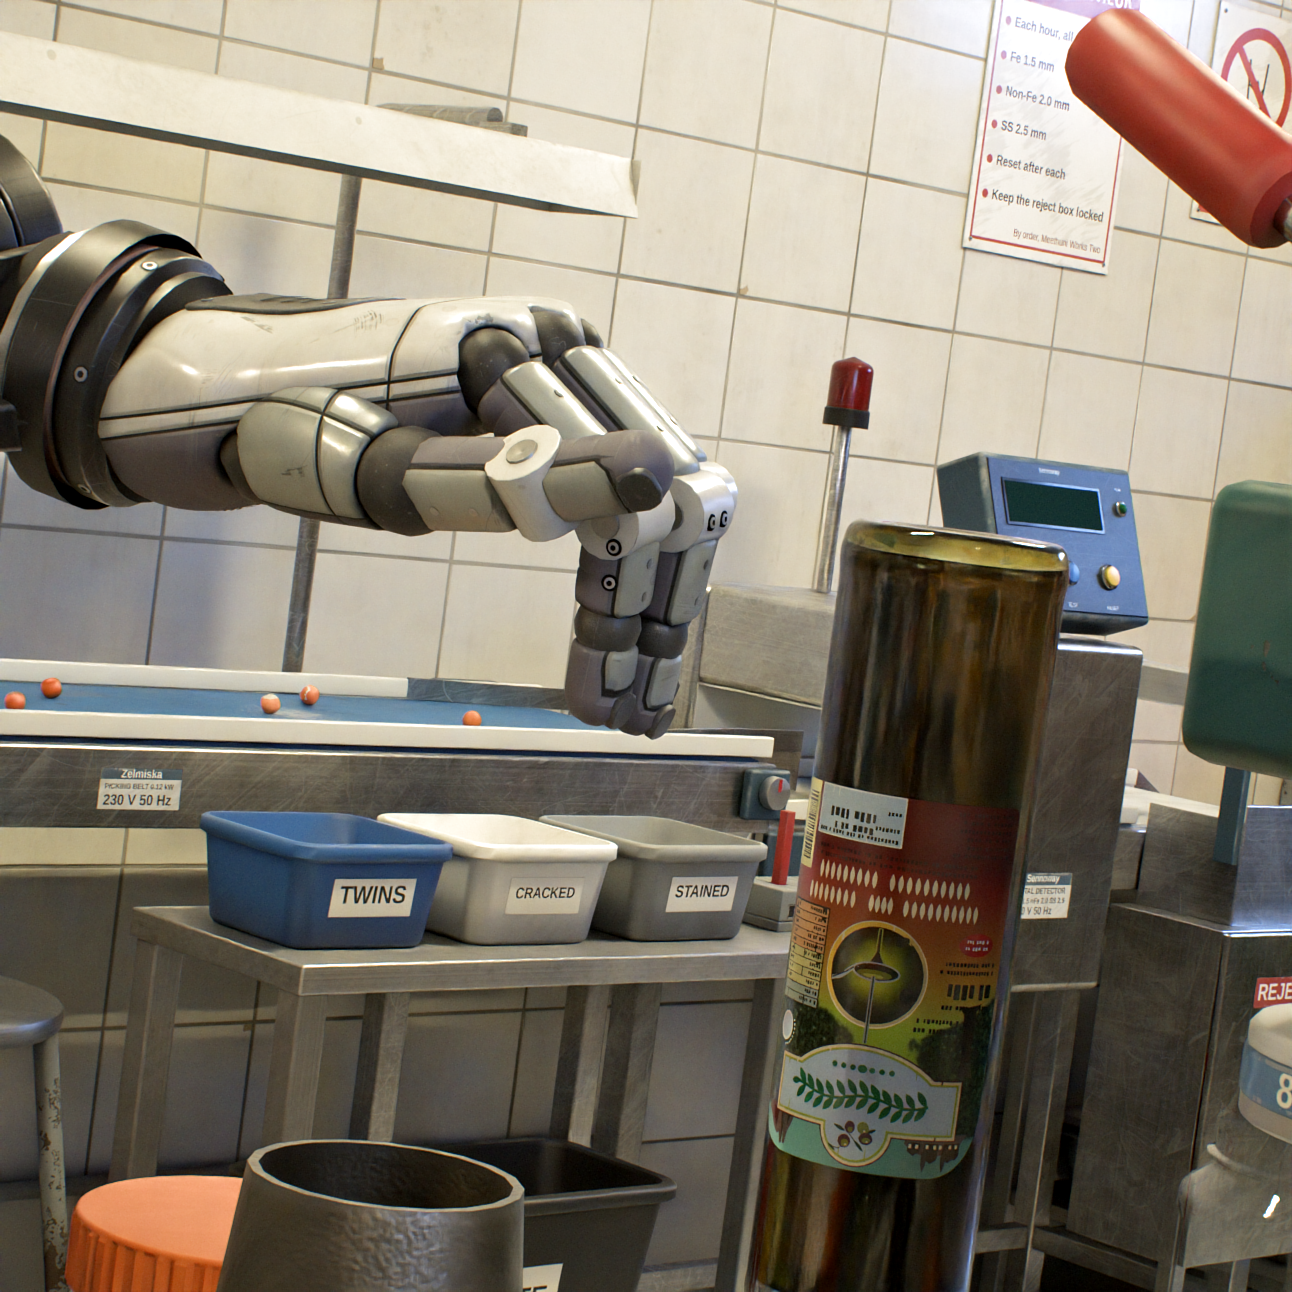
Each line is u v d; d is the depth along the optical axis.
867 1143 1.004
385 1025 3.605
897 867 0.999
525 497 0.660
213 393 0.711
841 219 4.143
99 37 3.363
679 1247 4.201
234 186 3.503
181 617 3.534
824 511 4.196
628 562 0.680
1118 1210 3.864
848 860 1.006
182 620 3.535
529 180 3.266
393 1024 3.613
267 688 3.432
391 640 3.737
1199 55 4.586
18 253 0.750
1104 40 0.797
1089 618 3.641
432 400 0.687
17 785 2.790
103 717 2.857
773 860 3.469
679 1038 4.148
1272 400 4.813
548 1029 3.990
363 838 2.872
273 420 0.699
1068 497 3.651
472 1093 3.919
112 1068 3.554
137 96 2.942
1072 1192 3.913
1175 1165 3.808
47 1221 2.956
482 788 3.151
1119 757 3.708
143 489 0.738
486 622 3.831
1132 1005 3.862
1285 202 0.764
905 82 4.188
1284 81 4.719
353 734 3.051
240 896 2.746
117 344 0.730
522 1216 0.454
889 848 0.999
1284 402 4.833
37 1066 2.944
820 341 4.148
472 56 3.700
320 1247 0.436
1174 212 4.596
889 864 1.000
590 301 3.873
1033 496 3.608
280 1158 0.463
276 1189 0.441
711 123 3.966
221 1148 3.671
